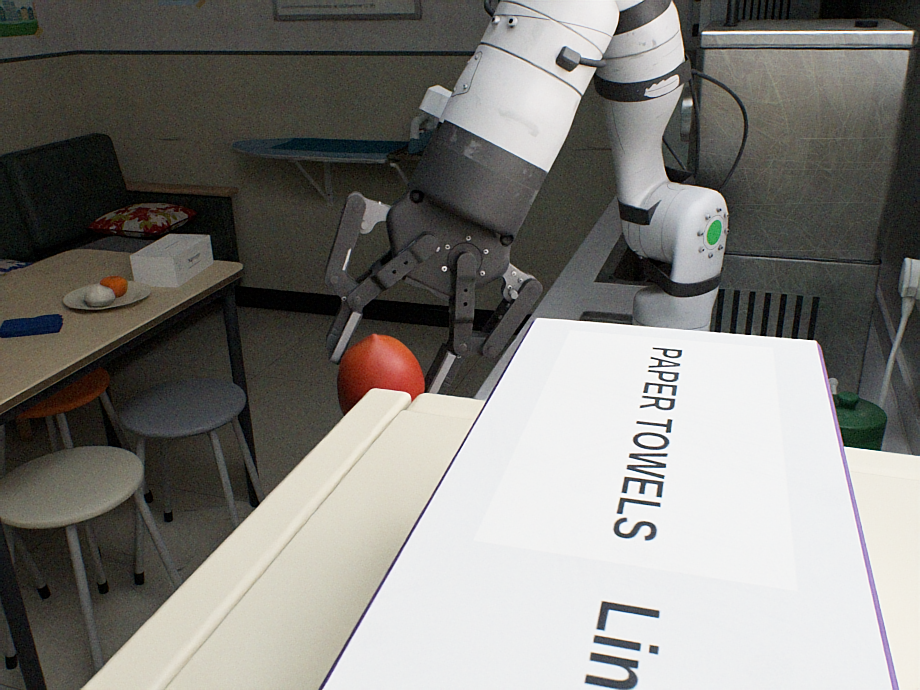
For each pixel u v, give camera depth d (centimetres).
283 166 380.0
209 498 259.8
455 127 50.6
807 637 16.2
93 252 242.6
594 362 28.0
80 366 173.8
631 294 165.8
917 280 97.7
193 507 255.5
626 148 92.5
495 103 49.4
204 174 394.4
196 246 221.0
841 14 291.1
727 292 117.2
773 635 16.3
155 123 392.4
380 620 16.9
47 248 353.1
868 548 32.5
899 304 132.5
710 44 106.3
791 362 27.7
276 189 385.5
